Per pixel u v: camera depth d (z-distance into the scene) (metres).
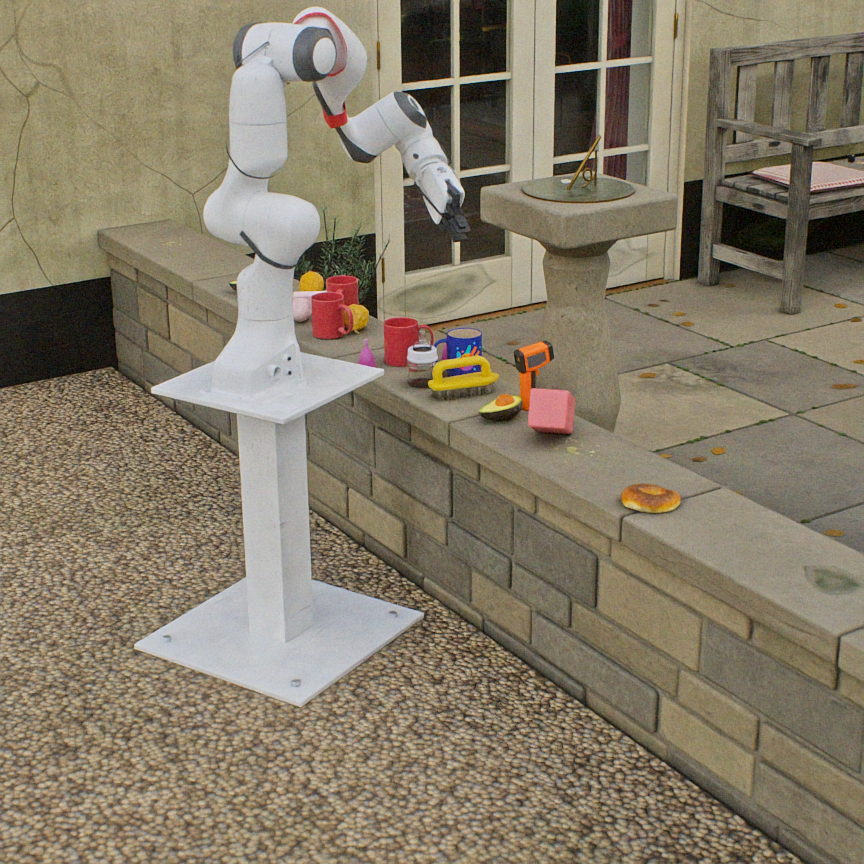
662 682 2.968
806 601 2.604
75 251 4.973
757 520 2.901
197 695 3.234
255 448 3.274
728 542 2.816
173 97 4.991
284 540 3.329
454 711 3.165
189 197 5.124
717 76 5.995
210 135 5.098
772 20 6.223
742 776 2.823
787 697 2.677
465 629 3.481
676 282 6.346
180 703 3.206
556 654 3.253
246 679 3.267
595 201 3.768
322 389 3.194
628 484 3.062
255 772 2.972
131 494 4.190
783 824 2.763
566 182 3.950
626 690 3.066
